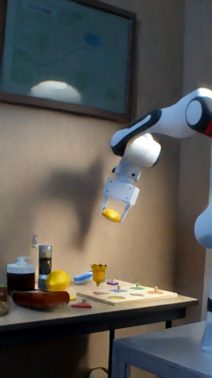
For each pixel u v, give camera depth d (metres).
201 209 2.018
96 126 1.799
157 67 1.941
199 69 1.958
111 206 1.901
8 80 1.535
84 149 1.781
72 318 1.246
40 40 1.577
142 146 1.580
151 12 1.876
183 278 2.131
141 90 1.907
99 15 1.710
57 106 1.653
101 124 1.811
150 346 1.313
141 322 1.441
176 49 1.993
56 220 1.753
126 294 1.519
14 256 1.668
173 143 2.060
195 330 1.504
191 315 2.104
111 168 1.873
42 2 1.554
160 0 1.896
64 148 1.727
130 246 1.992
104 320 1.351
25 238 1.685
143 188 1.990
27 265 1.489
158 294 1.542
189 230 2.082
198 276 2.057
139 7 1.833
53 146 1.697
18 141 1.609
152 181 2.016
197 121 1.236
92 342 1.941
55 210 1.744
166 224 2.102
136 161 1.617
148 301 1.481
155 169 2.016
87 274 1.751
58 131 1.700
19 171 1.630
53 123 1.682
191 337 1.420
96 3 1.676
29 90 1.590
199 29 1.932
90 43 1.706
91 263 1.881
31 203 1.679
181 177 2.098
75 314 1.266
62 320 1.227
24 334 1.196
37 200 1.692
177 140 2.072
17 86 1.559
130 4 1.803
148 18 1.871
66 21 1.626
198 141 2.001
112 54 1.775
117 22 1.767
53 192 1.727
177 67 2.011
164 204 2.078
